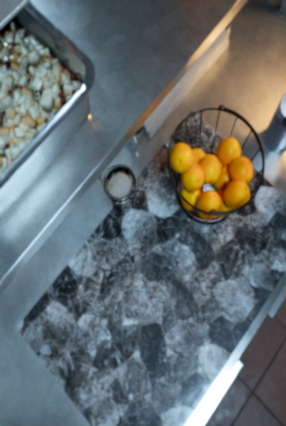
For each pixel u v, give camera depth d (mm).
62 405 931
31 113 639
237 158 982
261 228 1046
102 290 1008
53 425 918
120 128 692
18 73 668
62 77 656
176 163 918
